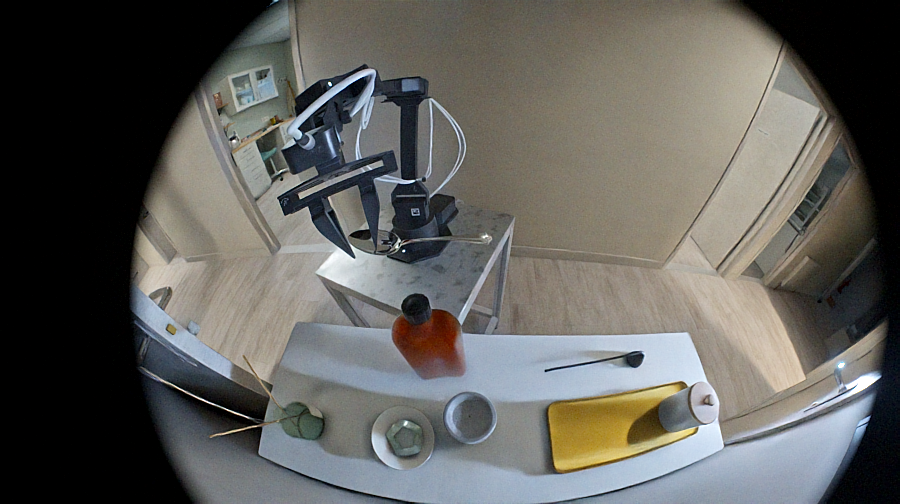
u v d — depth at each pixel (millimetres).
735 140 874
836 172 1422
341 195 1224
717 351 1424
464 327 1360
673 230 1543
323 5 307
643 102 842
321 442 287
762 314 1775
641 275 1819
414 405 363
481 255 653
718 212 1938
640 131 980
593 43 633
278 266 1458
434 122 960
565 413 381
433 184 1259
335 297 639
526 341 465
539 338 472
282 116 2319
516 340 464
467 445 335
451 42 636
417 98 402
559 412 381
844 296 2299
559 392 407
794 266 1803
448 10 503
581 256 1773
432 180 1237
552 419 373
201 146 536
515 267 1696
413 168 508
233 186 911
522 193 1343
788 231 1827
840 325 2113
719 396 1192
